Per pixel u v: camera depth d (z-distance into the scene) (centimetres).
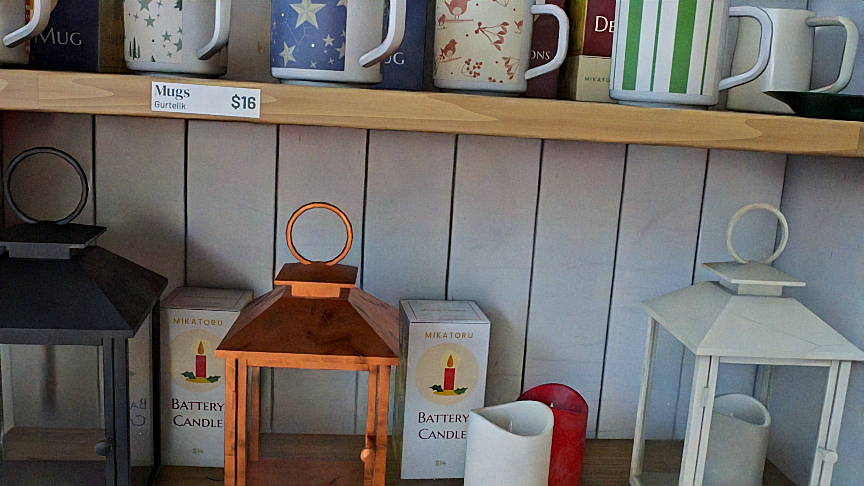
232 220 83.3
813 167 82.7
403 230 85.2
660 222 87.7
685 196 87.4
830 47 80.4
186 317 76.1
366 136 83.0
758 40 75.1
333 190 83.7
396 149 83.4
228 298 80.0
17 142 79.7
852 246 75.6
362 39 56.1
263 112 49.7
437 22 68.0
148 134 80.8
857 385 74.0
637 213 87.2
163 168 81.6
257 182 82.8
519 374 89.6
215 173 82.2
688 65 57.8
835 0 79.7
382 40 58.0
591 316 89.0
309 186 83.3
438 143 83.7
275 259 84.7
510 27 65.7
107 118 80.1
